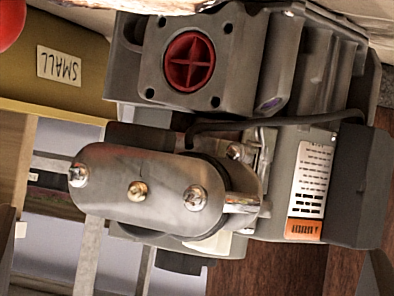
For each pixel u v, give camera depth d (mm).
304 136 438
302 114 432
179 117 407
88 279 2565
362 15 427
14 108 554
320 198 457
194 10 295
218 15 393
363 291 188
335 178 461
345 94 459
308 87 433
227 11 391
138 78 434
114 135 371
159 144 360
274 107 417
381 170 465
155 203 356
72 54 643
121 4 309
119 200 364
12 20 371
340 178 460
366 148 454
